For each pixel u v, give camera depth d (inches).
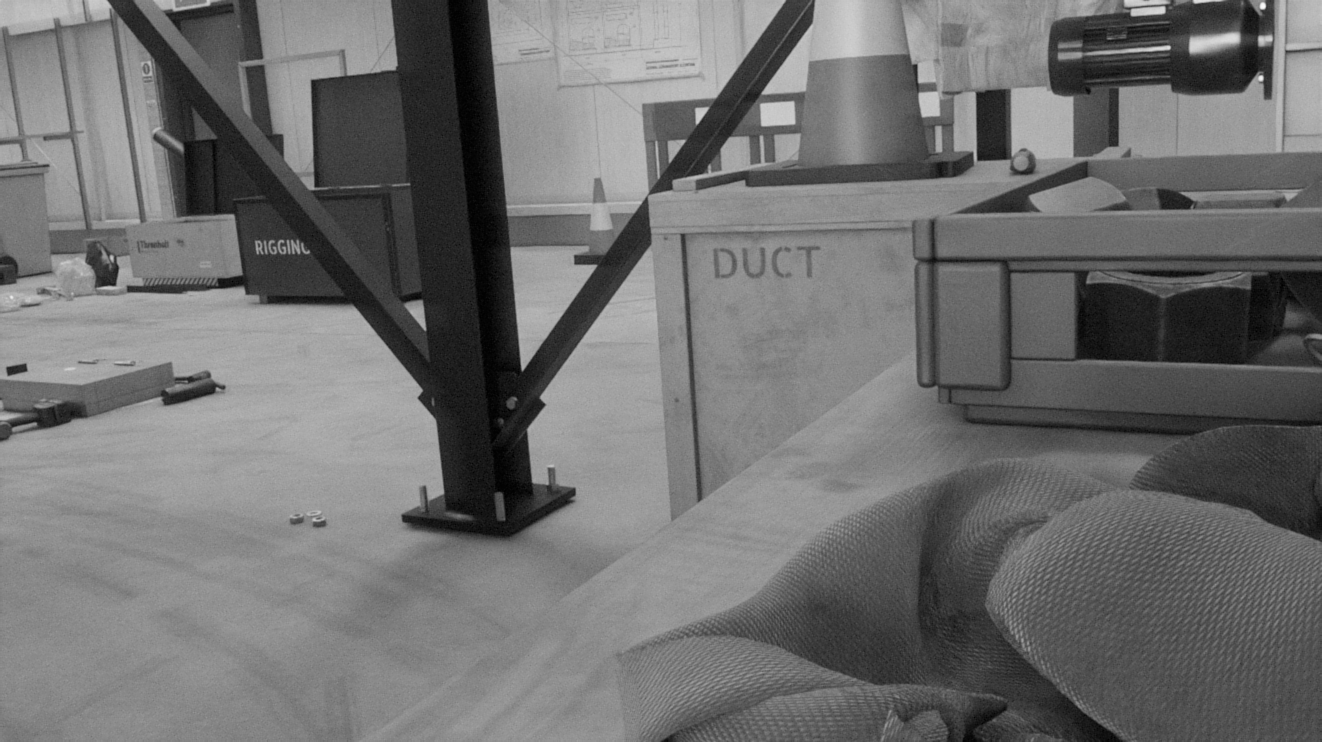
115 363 180.29
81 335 245.74
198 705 78.38
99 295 314.47
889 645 7.68
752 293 64.87
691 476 68.13
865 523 8.05
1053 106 290.40
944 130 280.31
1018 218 14.33
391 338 115.22
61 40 436.85
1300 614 5.64
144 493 128.24
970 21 102.51
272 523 115.22
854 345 63.21
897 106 66.57
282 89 403.12
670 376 67.26
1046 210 17.52
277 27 398.28
